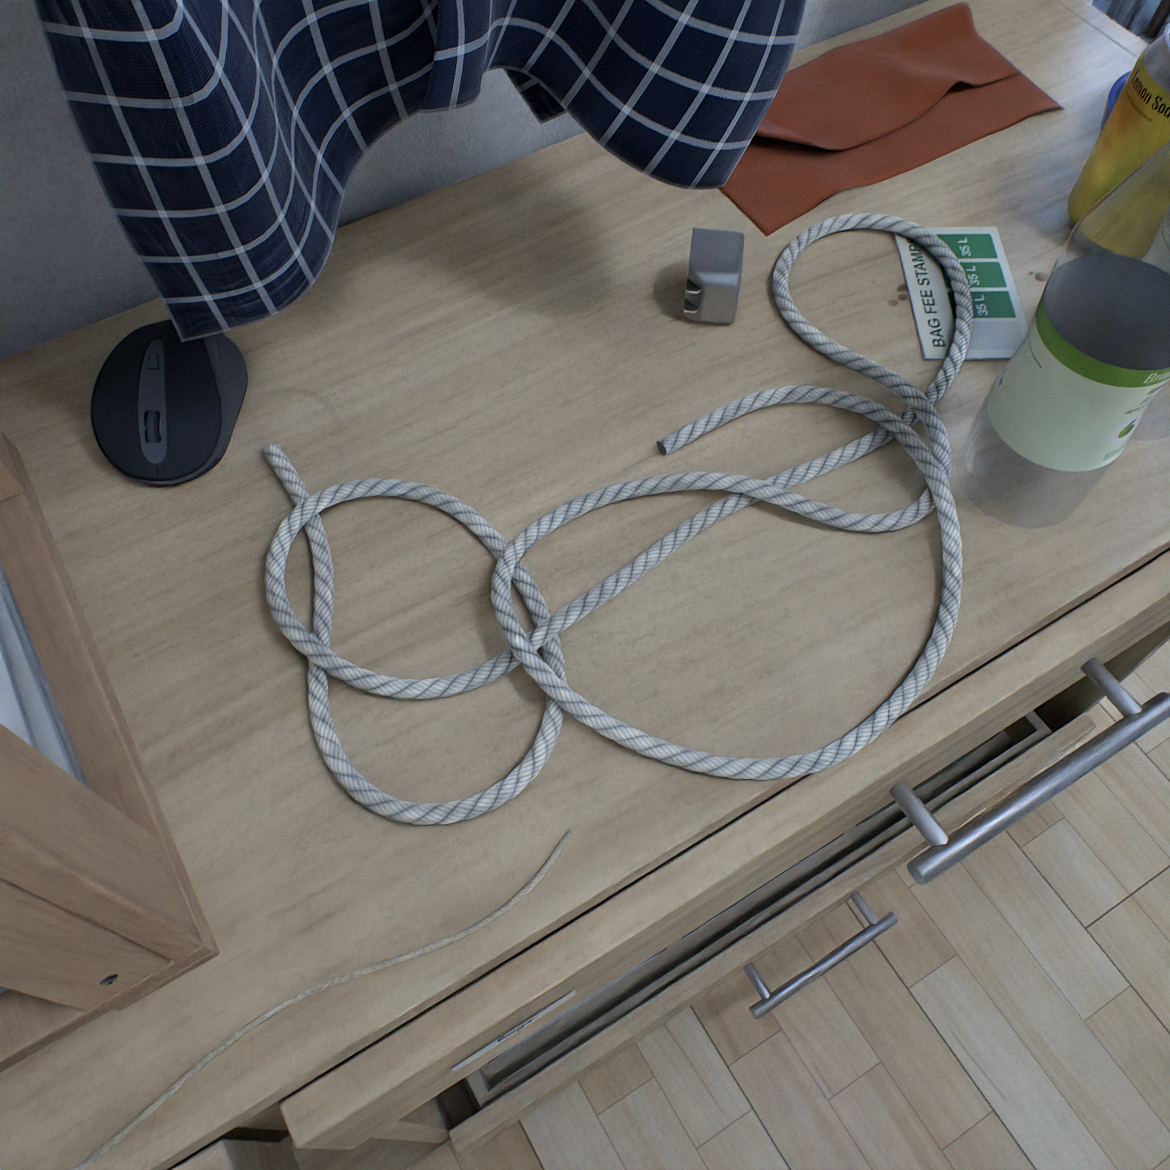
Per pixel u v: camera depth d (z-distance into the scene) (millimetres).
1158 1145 984
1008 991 1054
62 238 517
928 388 515
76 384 524
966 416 516
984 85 649
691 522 473
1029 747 1031
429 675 443
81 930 304
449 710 435
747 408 509
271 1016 374
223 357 499
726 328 545
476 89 387
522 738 429
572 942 406
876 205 593
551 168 608
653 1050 1025
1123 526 483
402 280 561
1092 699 1011
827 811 434
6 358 532
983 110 637
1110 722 1203
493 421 513
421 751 425
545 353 535
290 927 390
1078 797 1157
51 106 465
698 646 450
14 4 426
